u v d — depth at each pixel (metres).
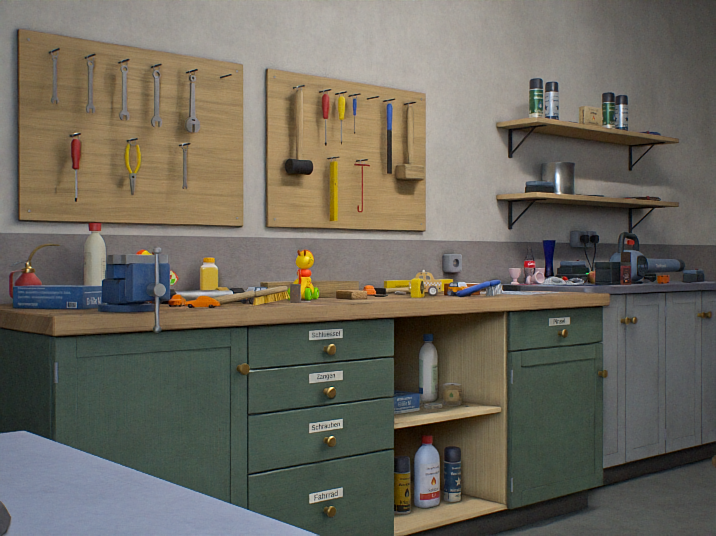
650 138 4.887
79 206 3.105
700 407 4.673
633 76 5.202
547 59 4.714
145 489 0.735
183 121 3.355
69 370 2.369
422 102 4.123
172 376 2.561
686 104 5.557
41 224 3.043
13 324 2.515
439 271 4.223
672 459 4.647
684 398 4.582
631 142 5.043
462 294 3.421
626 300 4.256
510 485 3.475
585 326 3.764
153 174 3.279
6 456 0.858
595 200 4.578
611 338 4.187
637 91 5.228
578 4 4.876
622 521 3.685
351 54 3.885
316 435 2.884
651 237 5.325
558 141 4.775
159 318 2.507
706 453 4.855
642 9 5.255
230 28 3.504
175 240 3.357
